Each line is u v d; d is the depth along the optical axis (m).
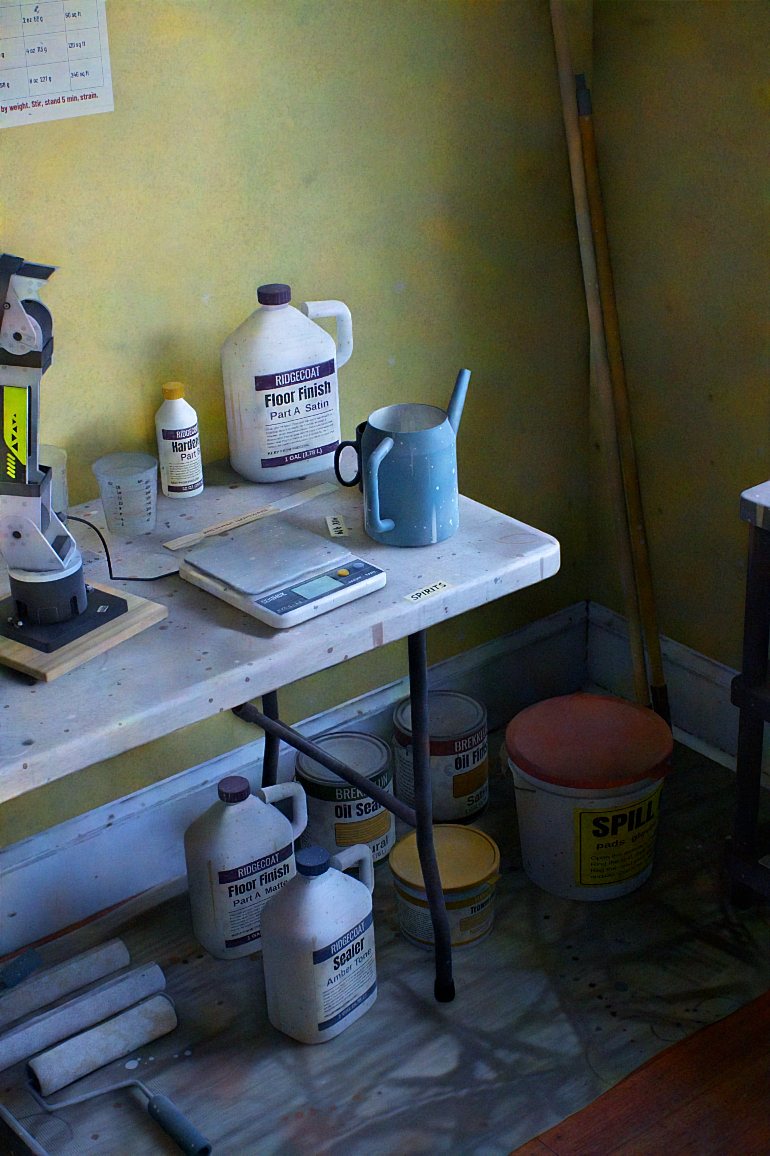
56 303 2.577
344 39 2.737
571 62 2.945
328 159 2.792
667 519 3.274
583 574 3.500
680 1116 2.497
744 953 2.804
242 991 2.777
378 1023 2.696
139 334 2.682
